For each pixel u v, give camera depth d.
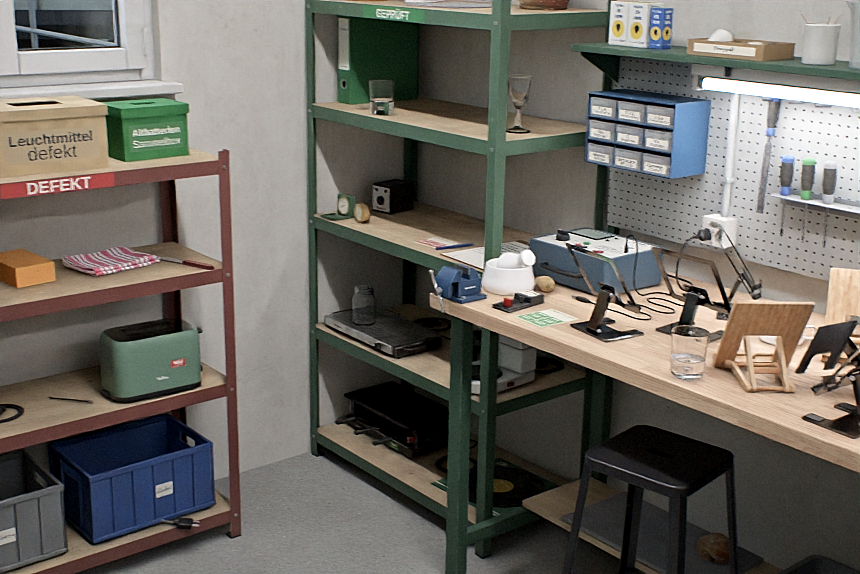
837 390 2.468
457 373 3.156
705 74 2.945
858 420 2.297
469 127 3.432
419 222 3.902
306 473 4.091
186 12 3.563
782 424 2.287
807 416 2.309
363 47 3.853
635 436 2.836
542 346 2.794
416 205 4.157
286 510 3.823
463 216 3.999
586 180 3.581
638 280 3.145
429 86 4.104
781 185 2.927
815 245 2.930
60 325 3.542
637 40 3.126
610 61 3.307
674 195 3.256
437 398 4.374
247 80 3.748
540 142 3.285
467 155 4.004
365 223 3.876
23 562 3.254
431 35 4.049
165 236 3.669
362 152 4.102
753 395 2.432
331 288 4.155
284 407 4.147
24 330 3.475
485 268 3.138
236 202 3.827
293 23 3.806
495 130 3.170
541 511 3.424
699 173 3.145
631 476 2.642
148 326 3.436
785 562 3.231
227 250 3.383
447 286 2.994
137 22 3.497
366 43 3.857
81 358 3.611
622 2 3.158
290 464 4.160
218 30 3.644
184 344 3.378
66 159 3.089
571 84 3.564
